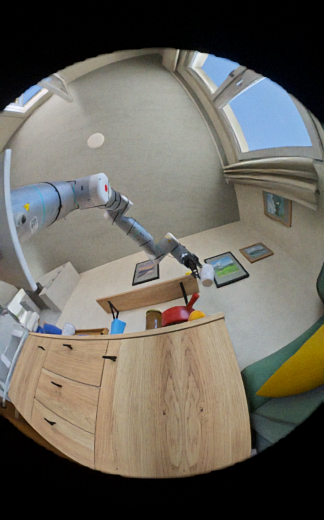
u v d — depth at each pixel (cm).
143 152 130.6
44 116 62.4
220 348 31.0
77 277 203.0
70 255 209.9
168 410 20.2
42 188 19.8
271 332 53.4
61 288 162.1
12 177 112.7
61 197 26.3
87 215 174.3
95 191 36.1
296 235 71.4
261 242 115.9
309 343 12.9
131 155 132.4
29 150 95.3
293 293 61.8
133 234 82.2
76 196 36.3
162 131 113.5
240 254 120.0
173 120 103.0
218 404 17.6
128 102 82.7
